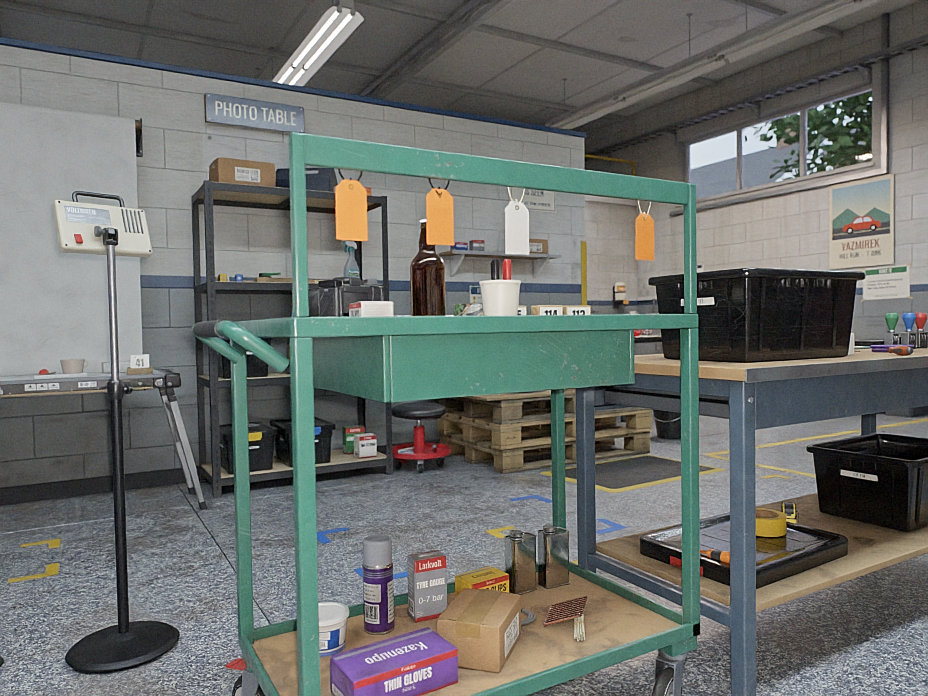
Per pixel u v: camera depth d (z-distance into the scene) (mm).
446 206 1161
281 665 1323
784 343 1631
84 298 3365
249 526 1407
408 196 4472
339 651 1373
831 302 1699
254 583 2281
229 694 1588
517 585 1644
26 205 3237
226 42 6621
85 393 3369
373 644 1263
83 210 1779
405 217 4463
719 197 7939
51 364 3300
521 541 1648
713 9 6129
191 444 3827
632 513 3041
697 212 8258
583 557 1908
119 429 1797
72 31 6346
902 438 2354
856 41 6534
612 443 4761
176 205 3765
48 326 3291
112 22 6126
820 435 5011
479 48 6899
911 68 6117
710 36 6708
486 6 5546
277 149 4037
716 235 8023
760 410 1463
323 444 3782
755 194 7497
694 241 1406
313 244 4157
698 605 1432
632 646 1339
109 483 3618
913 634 1829
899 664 1671
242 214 3943
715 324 1643
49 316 3292
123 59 3609
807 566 1696
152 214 3705
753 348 1581
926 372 1803
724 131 8034
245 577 1405
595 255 8782
